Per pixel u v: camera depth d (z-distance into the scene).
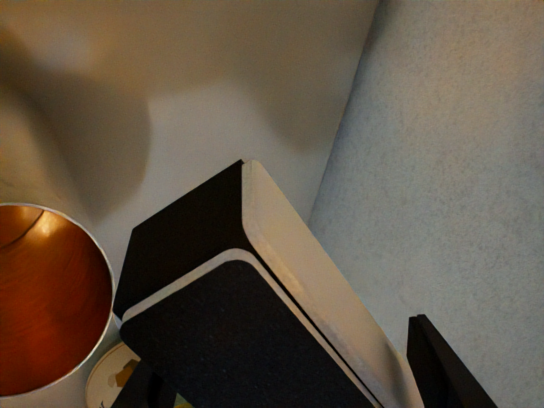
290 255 0.109
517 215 0.294
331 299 0.119
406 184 0.358
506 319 0.296
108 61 0.287
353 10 0.348
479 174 0.315
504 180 0.301
